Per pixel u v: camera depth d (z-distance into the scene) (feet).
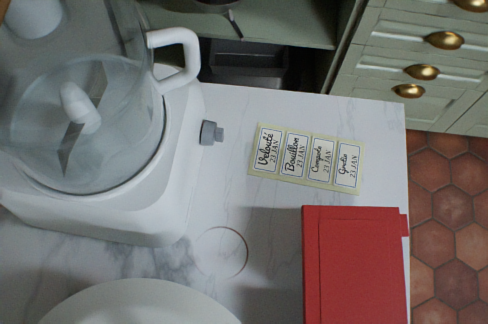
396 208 1.853
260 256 2.020
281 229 2.067
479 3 3.062
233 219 2.073
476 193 5.334
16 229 2.005
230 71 5.146
